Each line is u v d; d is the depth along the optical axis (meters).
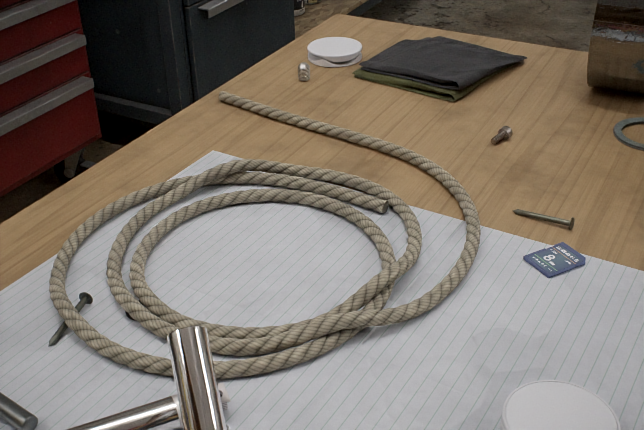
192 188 0.575
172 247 0.527
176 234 0.540
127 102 2.334
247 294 0.484
